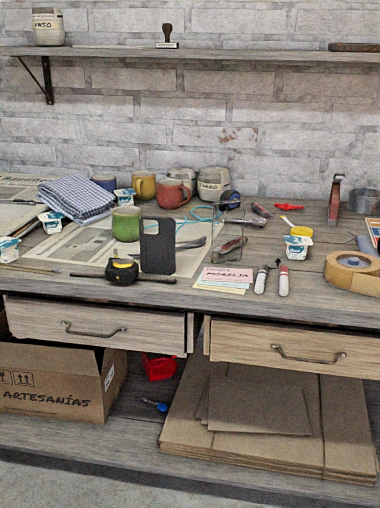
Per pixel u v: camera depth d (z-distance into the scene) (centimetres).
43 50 136.8
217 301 101.5
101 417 154.5
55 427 155.0
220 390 161.5
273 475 138.8
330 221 139.8
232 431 145.2
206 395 159.8
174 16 146.8
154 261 108.5
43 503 146.2
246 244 127.1
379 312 96.1
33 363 146.5
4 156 178.5
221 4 143.3
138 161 169.7
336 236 132.9
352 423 150.3
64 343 177.7
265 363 110.1
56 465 159.5
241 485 136.9
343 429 148.0
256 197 165.1
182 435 145.1
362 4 136.8
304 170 160.5
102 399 151.0
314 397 161.0
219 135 160.4
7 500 146.8
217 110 156.9
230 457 140.8
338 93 148.1
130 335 113.7
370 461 136.7
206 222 142.1
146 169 170.8
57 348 139.5
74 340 117.5
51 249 122.8
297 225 140.5
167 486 152.5
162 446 144.4
